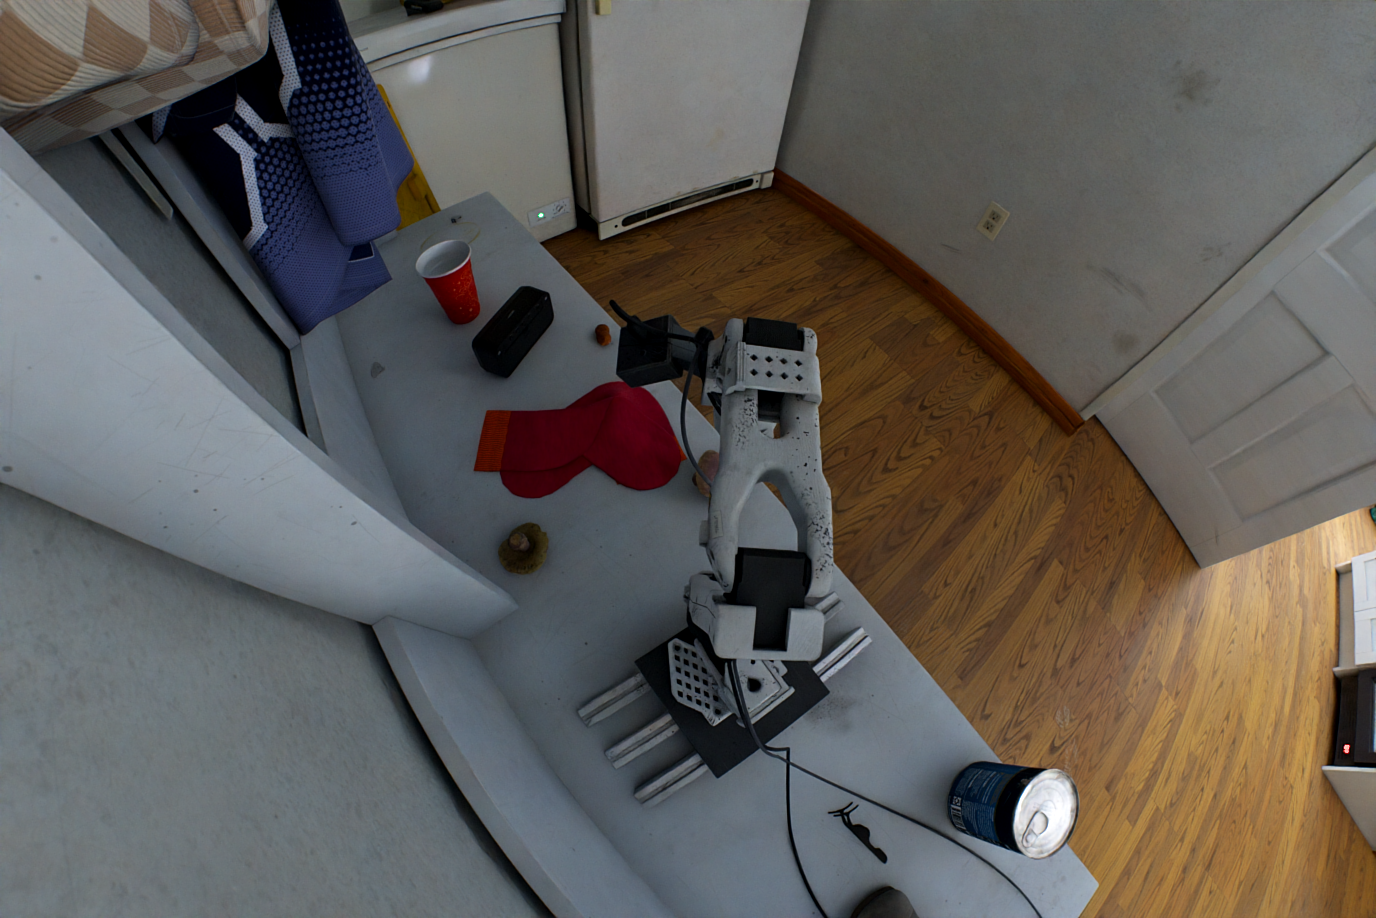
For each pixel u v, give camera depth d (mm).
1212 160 530
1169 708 867
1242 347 761
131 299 63
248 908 69
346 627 254
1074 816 276
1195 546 1086
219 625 137
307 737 152
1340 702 806
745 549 207
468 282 553
